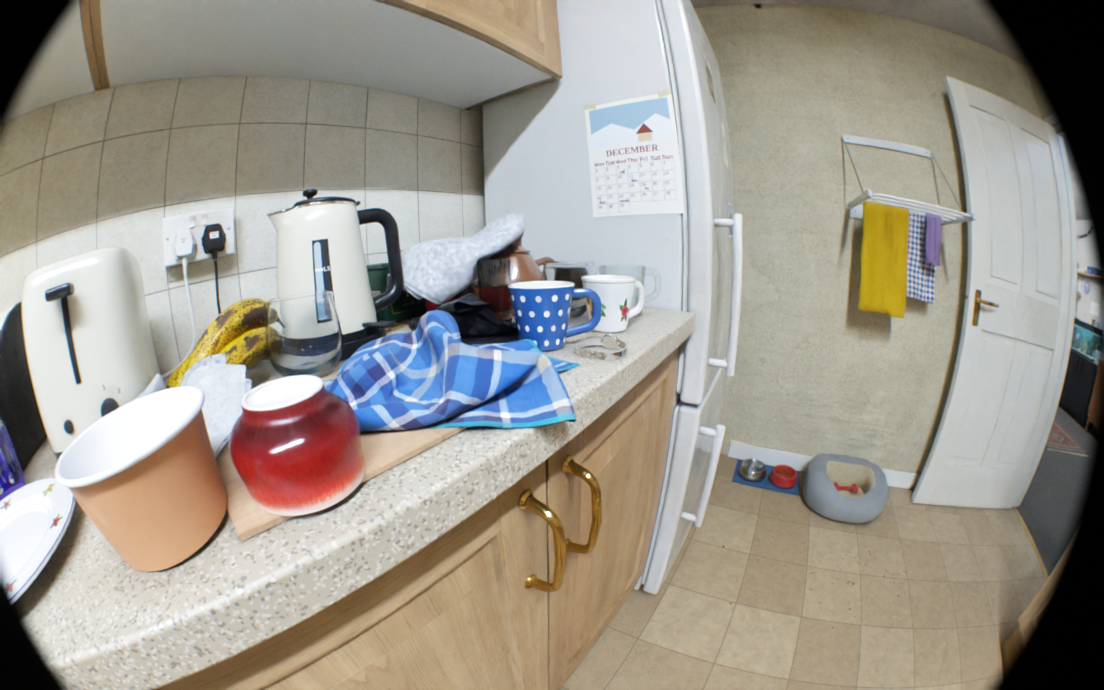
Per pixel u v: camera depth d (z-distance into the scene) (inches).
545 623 16.40
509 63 24.13
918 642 13.16
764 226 52.97
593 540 14.83
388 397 11.38
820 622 25.06
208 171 16.24
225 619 3.38
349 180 26.18
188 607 2.95
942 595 16.25
